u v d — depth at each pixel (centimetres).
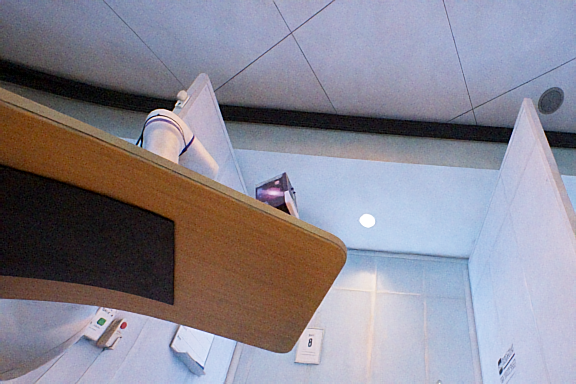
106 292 78.1
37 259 68.5
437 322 332.8
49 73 325.1
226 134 272.5
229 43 285.9
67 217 60.0
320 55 288.5
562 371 172.1
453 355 314.6
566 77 290.0
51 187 55.4
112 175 53.5
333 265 66.7
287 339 91.0
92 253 66.9
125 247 65.1
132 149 50.8
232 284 73.5
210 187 54.5
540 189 207.5
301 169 303.3
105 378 173.3
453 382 300.4
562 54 277.5
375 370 303.0
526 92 300.9
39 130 49.2
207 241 63.5
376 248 375.2
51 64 319.4
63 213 59.3
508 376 243.1
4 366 99.6
